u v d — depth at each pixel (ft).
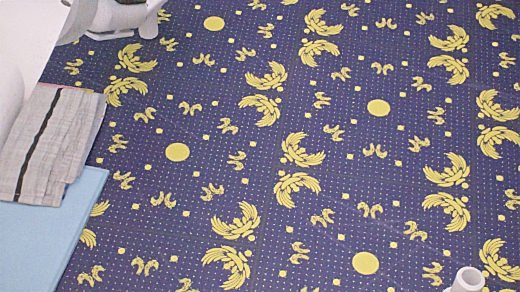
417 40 2.798
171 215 2.302
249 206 2.332
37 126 2.413
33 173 2.300
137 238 2.250
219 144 2.474
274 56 2.724
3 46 1.410
